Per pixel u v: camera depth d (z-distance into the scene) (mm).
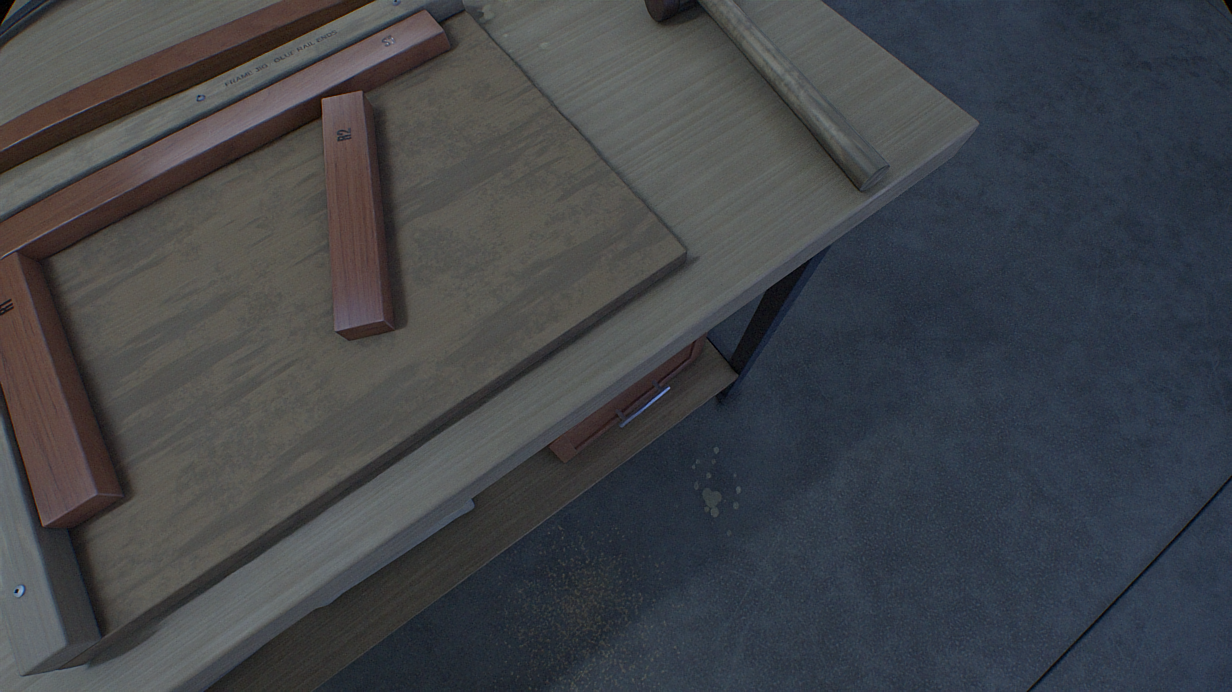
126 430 353
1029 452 1208
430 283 387
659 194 430
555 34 500
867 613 1100
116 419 356
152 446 349
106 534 329
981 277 1372
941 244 1411
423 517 349
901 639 1081
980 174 1488
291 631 940
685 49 488
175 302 388
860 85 466
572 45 494
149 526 330
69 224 396
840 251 1412
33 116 458
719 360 1100
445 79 459
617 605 1121
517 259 391
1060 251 1392
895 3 1743
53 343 364
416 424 349
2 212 395
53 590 299
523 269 388
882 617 1096
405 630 1116
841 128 414
